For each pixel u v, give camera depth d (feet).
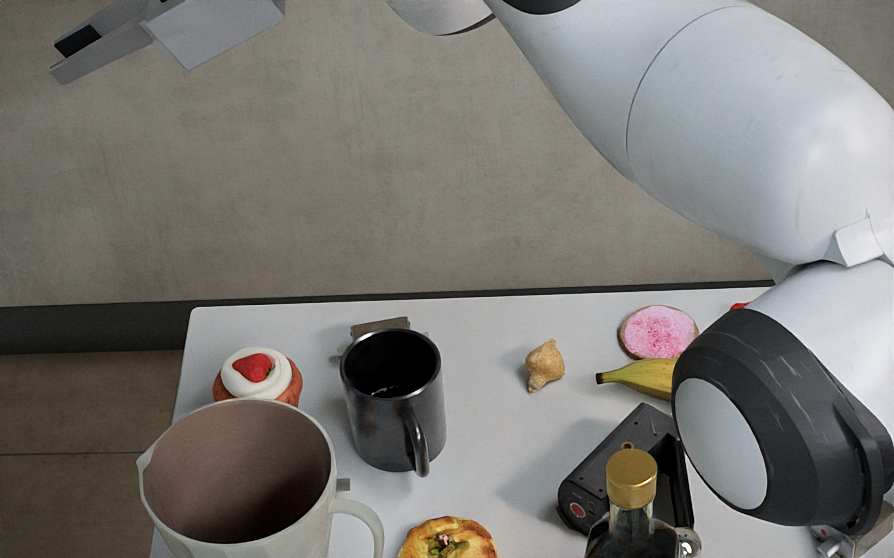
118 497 8.084
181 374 5.286
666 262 8.238
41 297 8.512
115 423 8.410
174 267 8.348
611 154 2.966
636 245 8.170
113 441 8.330
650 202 7.986
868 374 2.605
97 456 8.270
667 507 4.792
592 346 5.238
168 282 8.418
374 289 8.411
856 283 2.695
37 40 7.446
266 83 7.580
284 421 4.329
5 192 8.049
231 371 4.973
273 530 4.543
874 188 2.698
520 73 7.507
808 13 7.241
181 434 4.310
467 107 7.642
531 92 7.575
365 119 7.703
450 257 8.255
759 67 2.735
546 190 7.955
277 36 7.407
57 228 8.196
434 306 5.406
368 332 5.214
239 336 5.379
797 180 2.659
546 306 5.370
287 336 5.363
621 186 7.926
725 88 2.740
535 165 7.856
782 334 2.636
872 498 2.588
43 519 8.021
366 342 4.914
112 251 8.288
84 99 7.663
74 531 7.959
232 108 7.680
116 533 7.934
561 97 3.016
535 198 7.990
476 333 5.312
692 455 2.743
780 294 2.731
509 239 8.167
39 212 8.129
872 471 2.564
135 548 7.866
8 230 8.212
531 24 2.964
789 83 2.702
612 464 3.686
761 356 2.620
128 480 8.152
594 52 2.913
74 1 7.303
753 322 2.673
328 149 7.826
